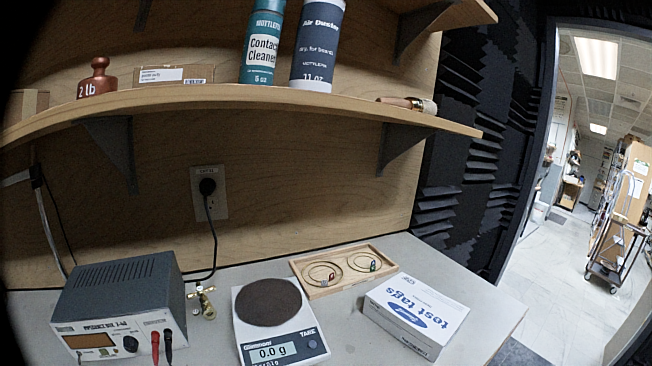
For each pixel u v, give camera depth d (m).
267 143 0.406
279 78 0.368
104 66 0.099
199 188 0.330
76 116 0.069
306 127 0.443
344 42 0.410
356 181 0.573
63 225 0.143
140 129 0.237
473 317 0.406
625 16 0.406
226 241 0.417
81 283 0.132
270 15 0.222
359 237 0.651
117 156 0.189
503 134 0.952
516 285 1.864
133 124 0.224
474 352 0.322
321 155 0.489
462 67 0.617
